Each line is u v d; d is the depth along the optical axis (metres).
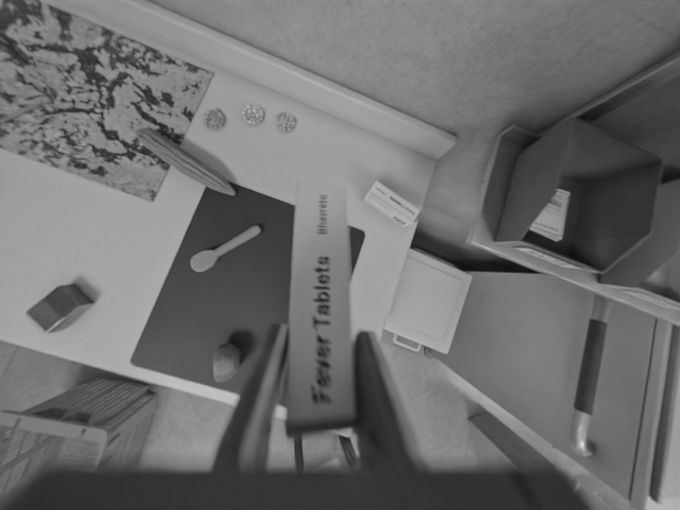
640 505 0.443
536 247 0.326
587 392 0.507
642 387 0.491
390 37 0.320
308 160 0.475
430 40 0.307
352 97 0.425
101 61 0.432
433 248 1.362
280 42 0.386
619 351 0.543
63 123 0.415
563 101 0.324
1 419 0.810
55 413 0.896
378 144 0.499
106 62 0.434
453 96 0.374
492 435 1.247
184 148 0.443
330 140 0.485
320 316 0.095
